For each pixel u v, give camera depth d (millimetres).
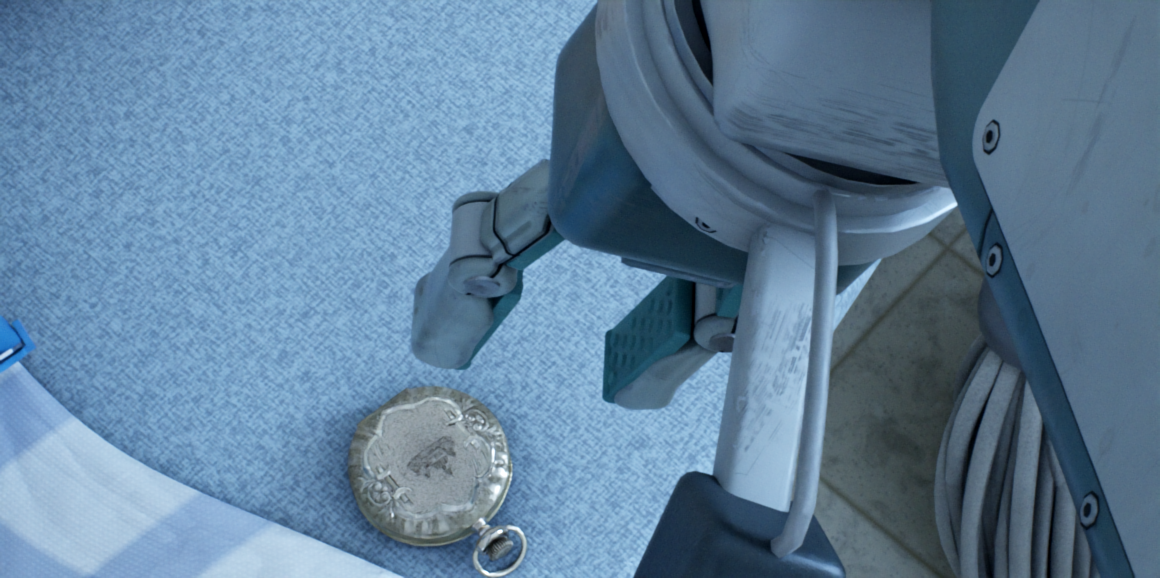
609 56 478
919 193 473
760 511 455
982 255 363
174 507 645
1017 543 1447
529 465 650
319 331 665
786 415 463
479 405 646
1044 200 347
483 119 687
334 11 701
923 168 455
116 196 682
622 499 645
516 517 645
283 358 663
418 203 678
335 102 690
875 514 1600
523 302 666
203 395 660
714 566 443
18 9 704
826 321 451
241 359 663
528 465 650
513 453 651
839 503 1604
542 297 667
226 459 653
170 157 686
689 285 571
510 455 651
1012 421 1413
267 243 675
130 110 691
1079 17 347
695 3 465
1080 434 331
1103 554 323
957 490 1458
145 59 697
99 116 691
